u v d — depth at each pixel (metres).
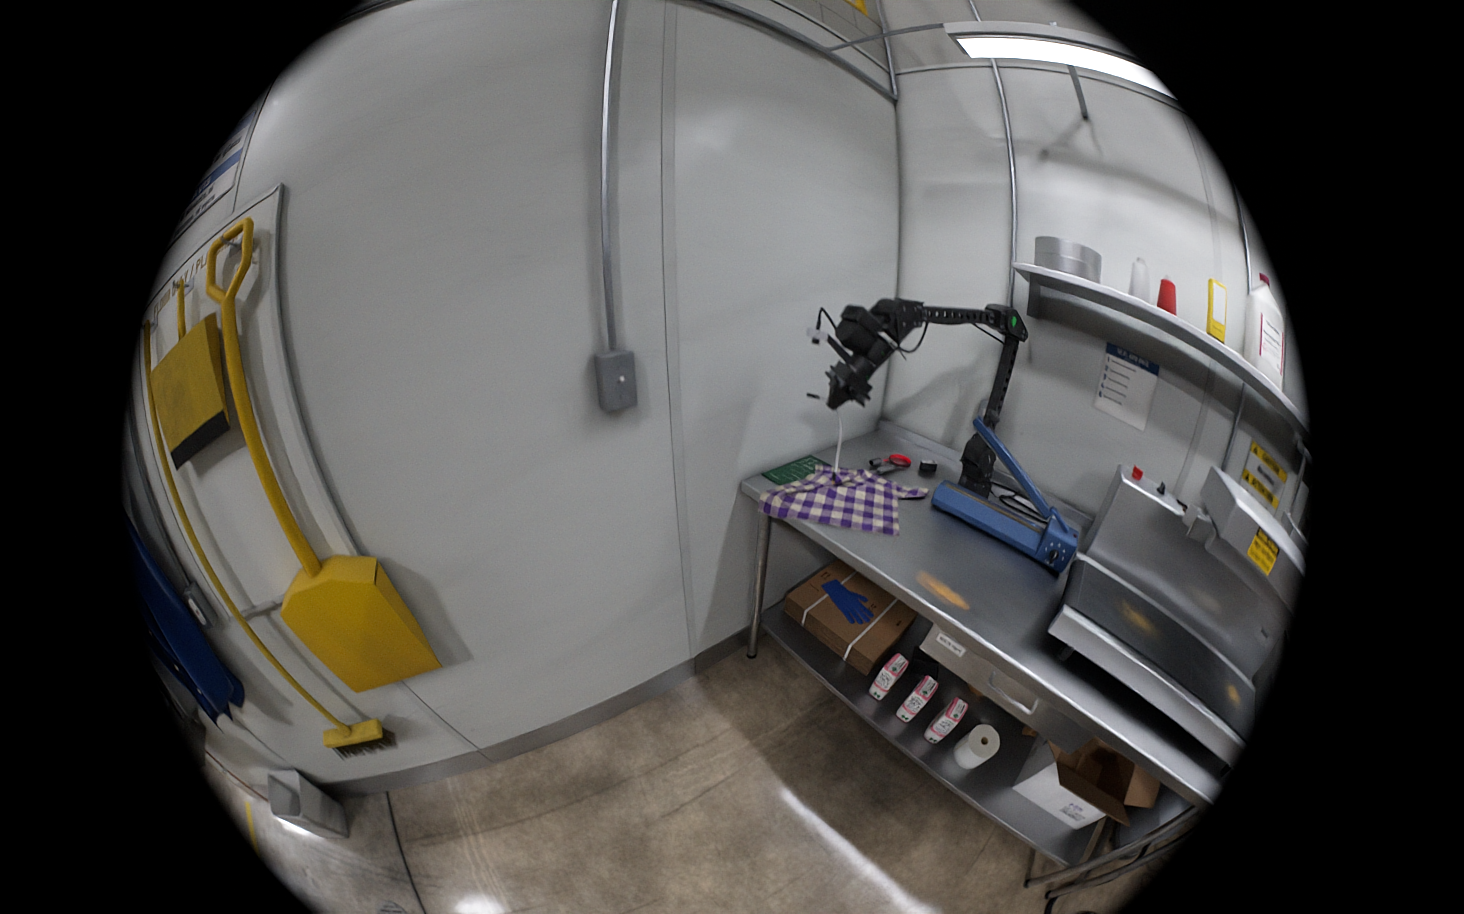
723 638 1.410
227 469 0.229
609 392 0.685
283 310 0.256
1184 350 0.347
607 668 1.083
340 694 0.510
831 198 0.823
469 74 0.247
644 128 0.499
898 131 0.824
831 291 0.975
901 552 0.769
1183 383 0.381
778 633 1.327
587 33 0.300
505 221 0.464
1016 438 0.958
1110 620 0.381
